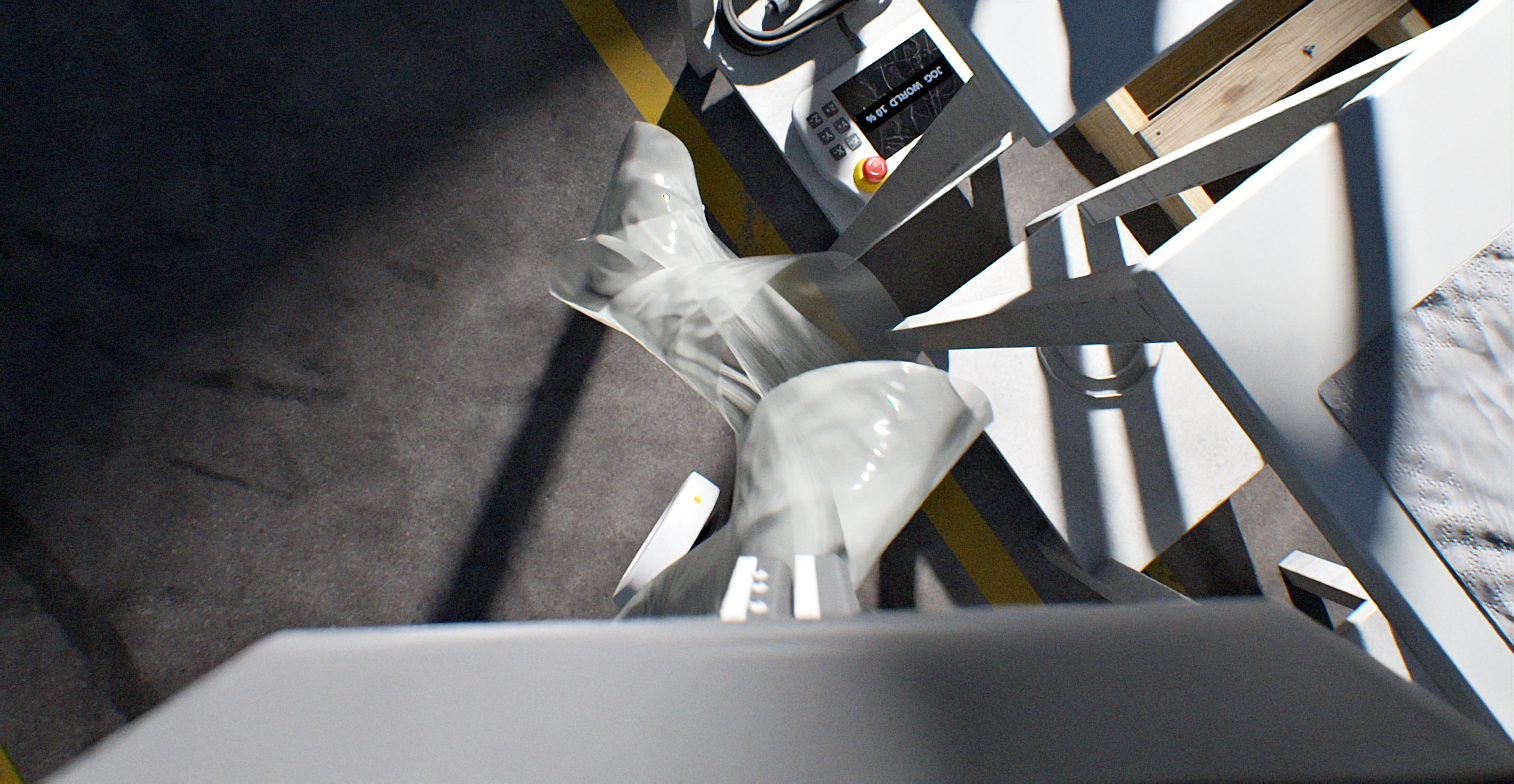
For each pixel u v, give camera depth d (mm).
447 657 56
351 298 1086
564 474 1068
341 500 1048
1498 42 371
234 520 1037
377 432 1063
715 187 1135
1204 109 1060
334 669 55
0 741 986
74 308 1064
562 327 1096
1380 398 342
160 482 1039
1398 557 334
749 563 116
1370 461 339
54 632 1007
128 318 1066
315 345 1074
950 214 1149
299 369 1069
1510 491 340
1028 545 1089
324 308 1082
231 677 54
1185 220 1081
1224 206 355
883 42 946
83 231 1079
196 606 1020
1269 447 347
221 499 1040
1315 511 346
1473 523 337
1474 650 330
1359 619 925
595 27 1160
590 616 1044
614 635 58
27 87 1102
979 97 424
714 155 1142
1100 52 359
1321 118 576
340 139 1116
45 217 1079
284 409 1060
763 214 1134
